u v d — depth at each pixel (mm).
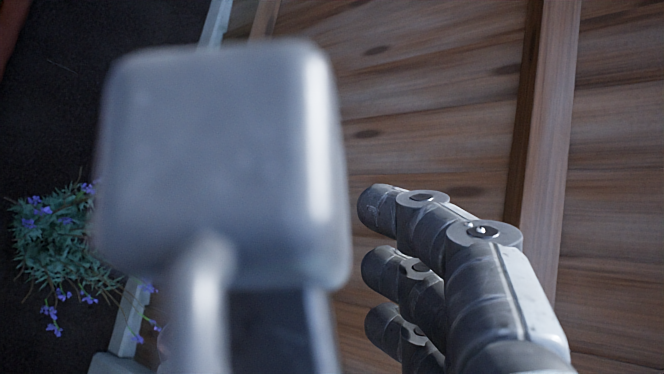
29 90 978
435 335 165
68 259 816
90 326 1063
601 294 499
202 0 1285
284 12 1087
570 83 584
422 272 190
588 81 584
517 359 90
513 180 584
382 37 848
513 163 595
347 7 943
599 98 561
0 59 907
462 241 142
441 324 163
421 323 176
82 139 1055
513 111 630
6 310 946
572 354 496
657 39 542
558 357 91
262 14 1095
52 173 1014
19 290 966
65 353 1030
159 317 1036
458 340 106
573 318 512
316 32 990
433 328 167
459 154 672
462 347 102
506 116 635
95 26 1075
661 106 516
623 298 485
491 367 89
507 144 627
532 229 539
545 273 529
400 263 200
